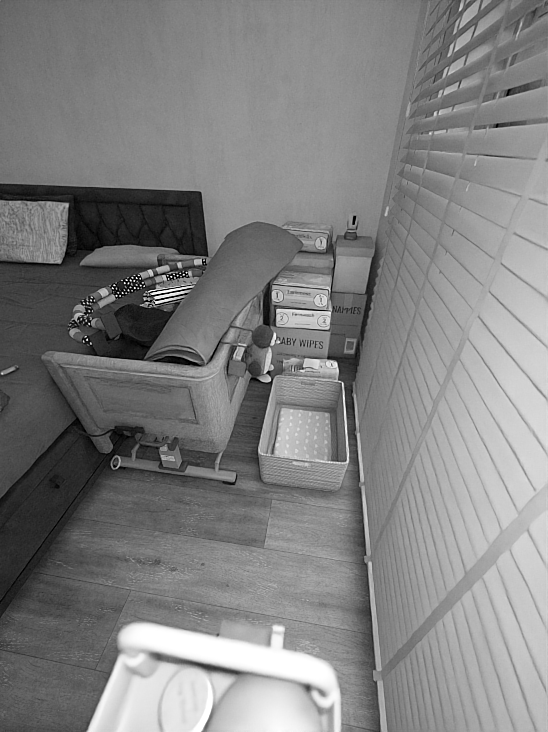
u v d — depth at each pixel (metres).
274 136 1.750
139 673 0.253
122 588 1.019
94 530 1.168
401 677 0.692
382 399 1.119
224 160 1.851
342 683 0.849
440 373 0.656
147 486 1.320
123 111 1.784
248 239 1.390
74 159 1.965
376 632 0.910
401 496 0.811
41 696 0.819
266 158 1.815
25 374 1.034
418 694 0.608
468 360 0.545
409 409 0.823
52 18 1.599
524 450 0.386
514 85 0.476
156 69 1.656
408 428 0.822
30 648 0.896
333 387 1.626
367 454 1.292
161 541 1.141
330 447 1.495
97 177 2.007
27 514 0.984
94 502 1.258
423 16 1.327
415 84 1.349
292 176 1.849
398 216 1.170
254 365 0.997
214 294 1.105
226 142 1.798
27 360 1.104
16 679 0.844
